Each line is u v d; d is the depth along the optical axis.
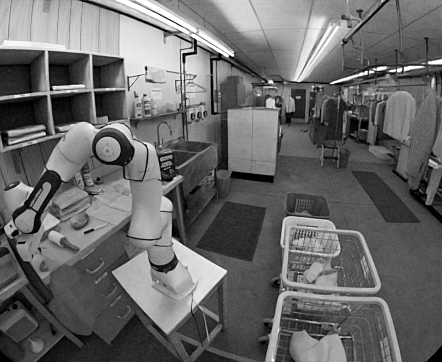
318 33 2.142
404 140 2.637
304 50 3.151
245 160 3.258
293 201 2.237
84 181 1.193
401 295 0.832
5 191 0.363
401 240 1.398
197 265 0.781
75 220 0.823
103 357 0.615
